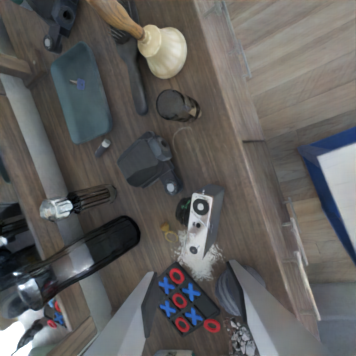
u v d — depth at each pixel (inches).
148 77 14.56
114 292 20.78
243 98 25.12
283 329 2.35
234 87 20.60
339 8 34.95
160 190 15.96
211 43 15.91
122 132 16.45
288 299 13.38
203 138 13.72
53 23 15.88
